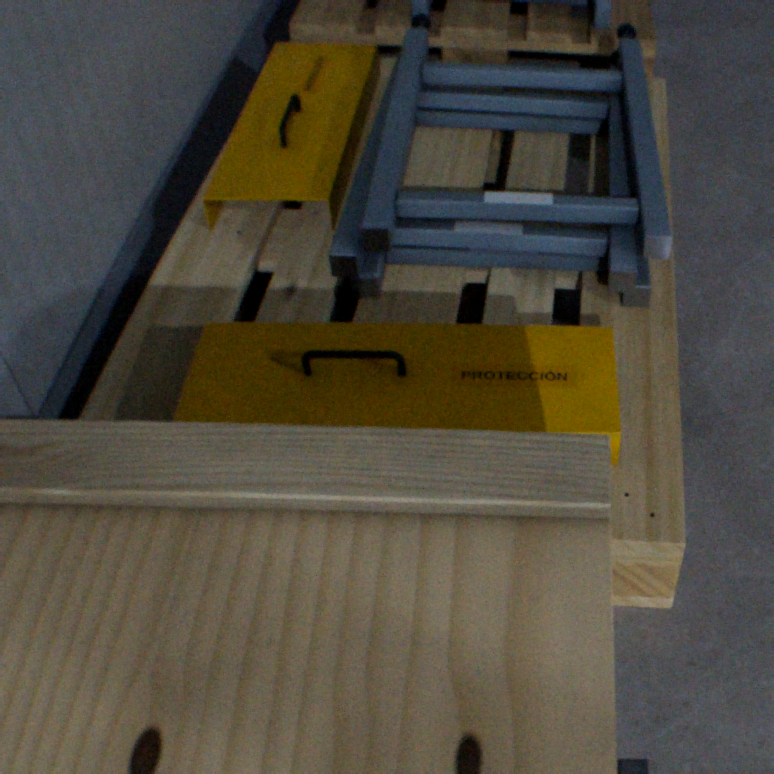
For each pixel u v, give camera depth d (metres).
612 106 1.610
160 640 0.569
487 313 1.355
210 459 0.640
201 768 0.523
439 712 0.563
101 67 1.232
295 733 0.544
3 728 0.520
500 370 1.199
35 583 0.582
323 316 1.315
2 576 0.581
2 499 0.611
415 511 0.648
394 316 1.331
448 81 1.585
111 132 1.287
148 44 1.377
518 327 1.254
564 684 0.585
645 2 2.096
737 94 2.152
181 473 0.630
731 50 2.300
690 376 1.531
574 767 0.552
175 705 0.544
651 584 1.206
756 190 1.899
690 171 1.915
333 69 1.642
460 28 1.918
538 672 0.588
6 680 0.538
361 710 0.558
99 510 0.622
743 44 2.331
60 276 1.178
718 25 2.388
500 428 1.139
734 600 1.273
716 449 1.439
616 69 1.700
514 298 1.382
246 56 1.830
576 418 1.163
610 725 0.571
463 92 1.599
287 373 1.157
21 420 0.643
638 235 1.446
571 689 0.583
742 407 1.501
